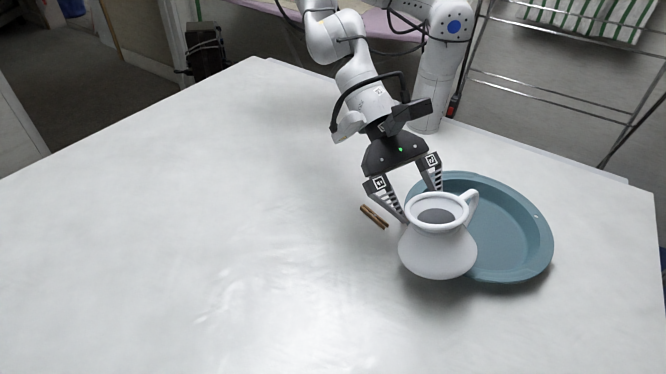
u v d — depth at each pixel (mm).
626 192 839
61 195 729
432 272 534
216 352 522
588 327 585
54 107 2362
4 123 1602
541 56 1352
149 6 2374
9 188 735
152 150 851
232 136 910
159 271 614
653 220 776
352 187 797
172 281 602
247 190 771
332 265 643
